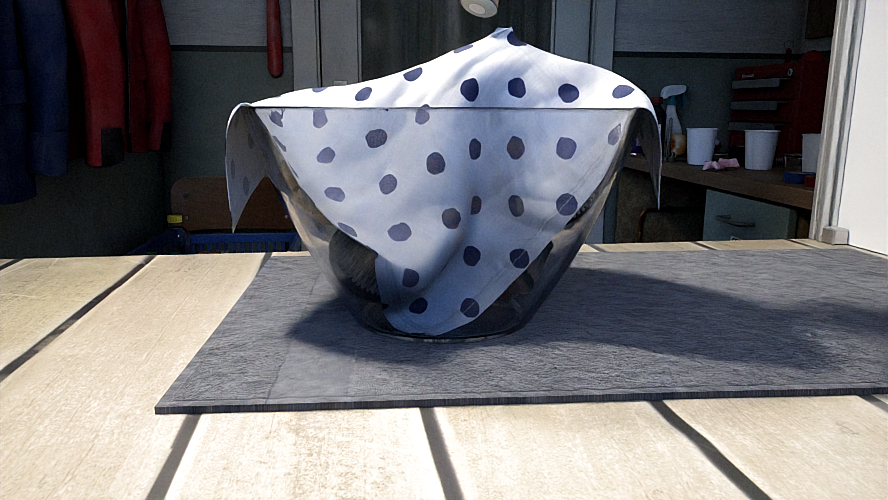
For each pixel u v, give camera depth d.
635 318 0.472
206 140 2.041
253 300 0.511
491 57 0.419
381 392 0.348
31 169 1.068
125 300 0.524
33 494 0.263
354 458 0.291
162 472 0.279
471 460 0.290
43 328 0.458
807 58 2.016
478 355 0.400
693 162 1.752
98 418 0.327
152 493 0.264
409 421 0.325
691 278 0.583
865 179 0.722
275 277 0.580
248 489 0.267
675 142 2.036
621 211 2.217
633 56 2.135
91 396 0.351
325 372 0.374
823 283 0.568
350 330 0.444
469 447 0.301
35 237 1.242
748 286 0.558
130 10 1.419
